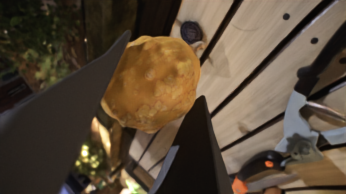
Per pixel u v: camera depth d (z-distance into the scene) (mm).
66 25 698
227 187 88
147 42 93
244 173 368
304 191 309
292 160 259
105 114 1245
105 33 642
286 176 302
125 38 82
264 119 284
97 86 56
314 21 167
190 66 97
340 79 189
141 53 93
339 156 228
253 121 303
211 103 349
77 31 803
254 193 434
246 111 301
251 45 231
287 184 330
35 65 5972
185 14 272
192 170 99
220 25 247
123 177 2042
